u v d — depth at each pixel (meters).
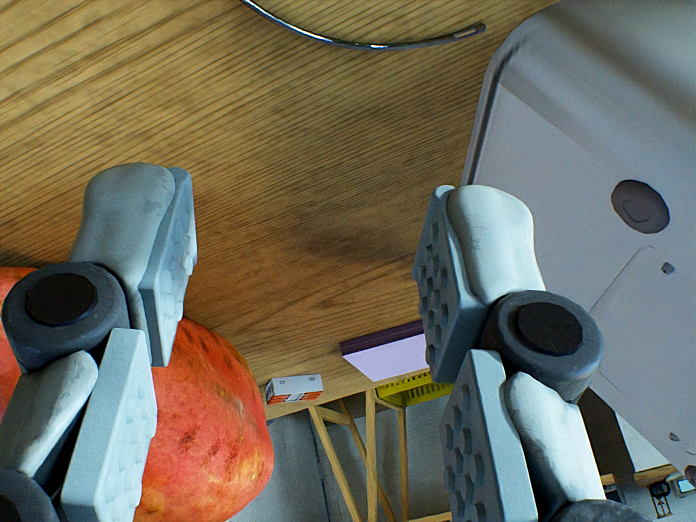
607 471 2.763
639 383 0.240
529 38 0.179
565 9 0.174
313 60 0.178
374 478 2.676
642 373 0.234
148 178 0.091
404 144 0.220
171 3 0.153
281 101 0.190
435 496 3.026
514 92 0.190
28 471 0.065
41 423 0.067
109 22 0.155
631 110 0.168
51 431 0.067
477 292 0.082
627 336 0.226
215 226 0.245
